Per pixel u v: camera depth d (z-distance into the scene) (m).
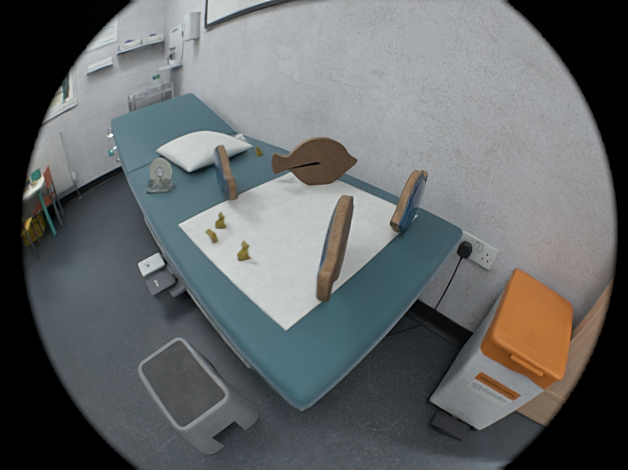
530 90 0.455
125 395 0.705
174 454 0.569
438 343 1.009
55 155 1.494
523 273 0.639
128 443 0.535
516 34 0.388
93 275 1.190
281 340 0.442
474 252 0.801
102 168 2.091
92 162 1.961
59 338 0.790
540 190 0.558
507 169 0.618
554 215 0.545
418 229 0.707
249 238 0.655
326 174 0.859
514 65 0.451
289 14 0.866
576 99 0.349
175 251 0.608
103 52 1.430
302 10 0.817
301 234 0.673
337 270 0.496
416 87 0.711
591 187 0.412
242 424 0.689
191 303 1.140
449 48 0.565
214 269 0.568
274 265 0.586
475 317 0.896
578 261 0.508
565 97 0.376
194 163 0.908
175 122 1.314
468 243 0.799
